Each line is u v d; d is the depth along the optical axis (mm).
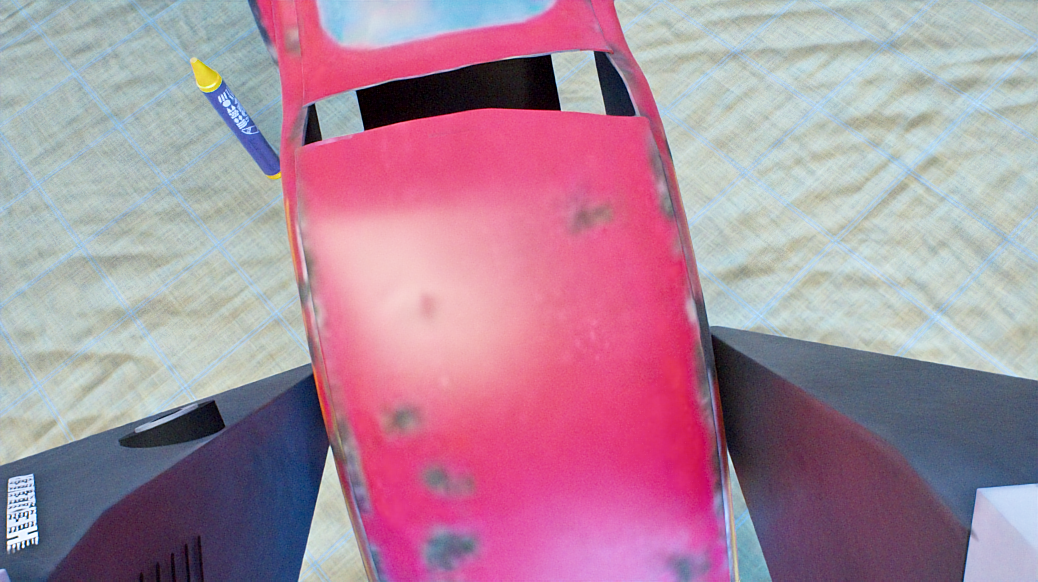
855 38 520
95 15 607
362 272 76
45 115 569
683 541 79
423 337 75
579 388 75
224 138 543
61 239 522
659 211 78
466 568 77
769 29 531
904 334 433
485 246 75
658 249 77
